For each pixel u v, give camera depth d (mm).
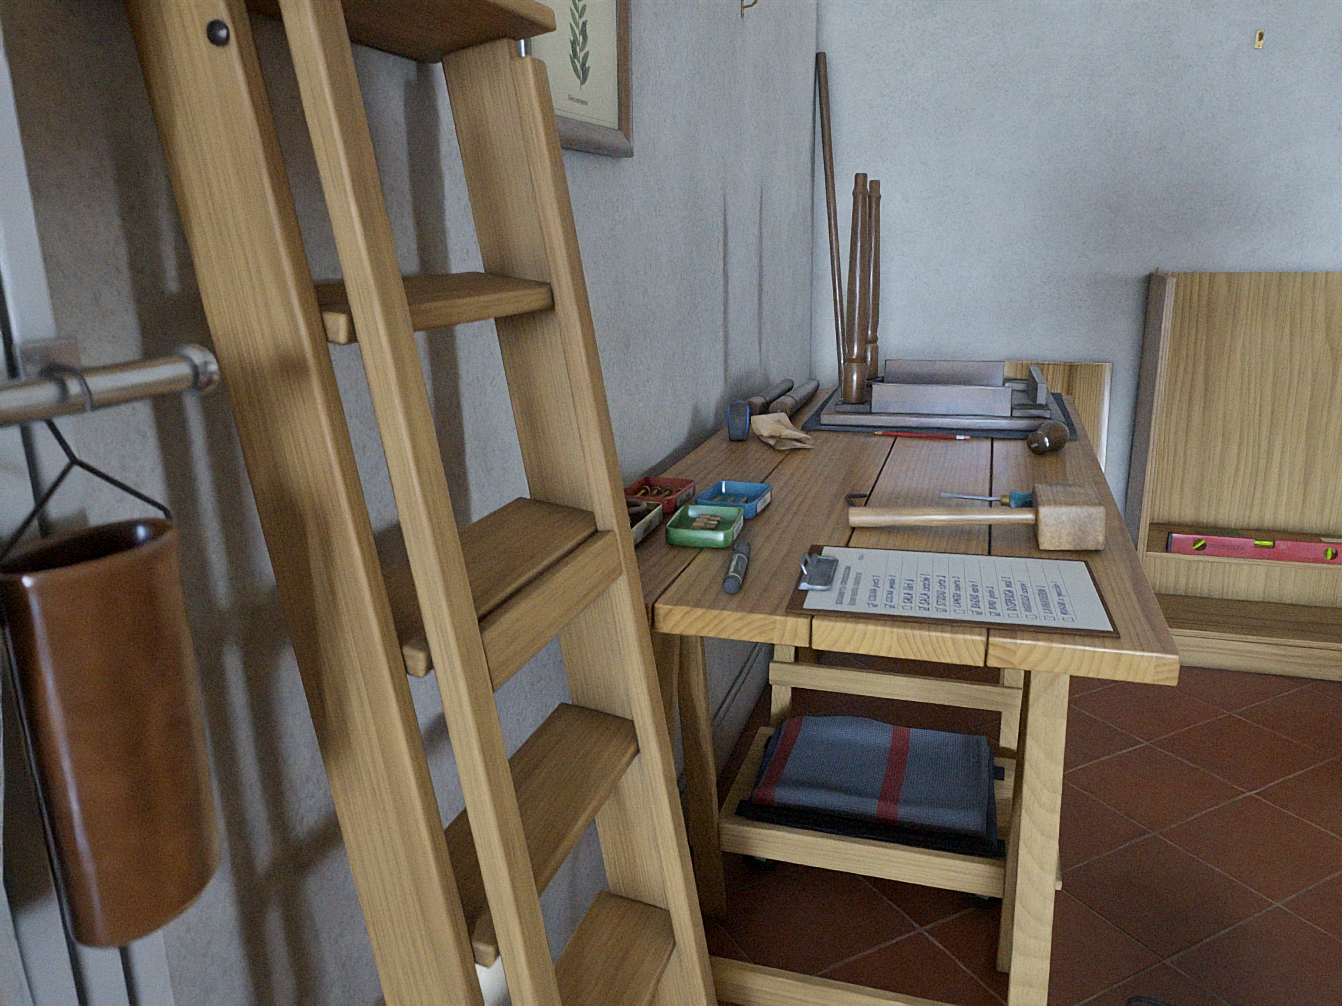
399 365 638
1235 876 1882
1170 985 1617
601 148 1341
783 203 2604
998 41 2776
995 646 970
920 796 1823
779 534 1303
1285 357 2745
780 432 1851
